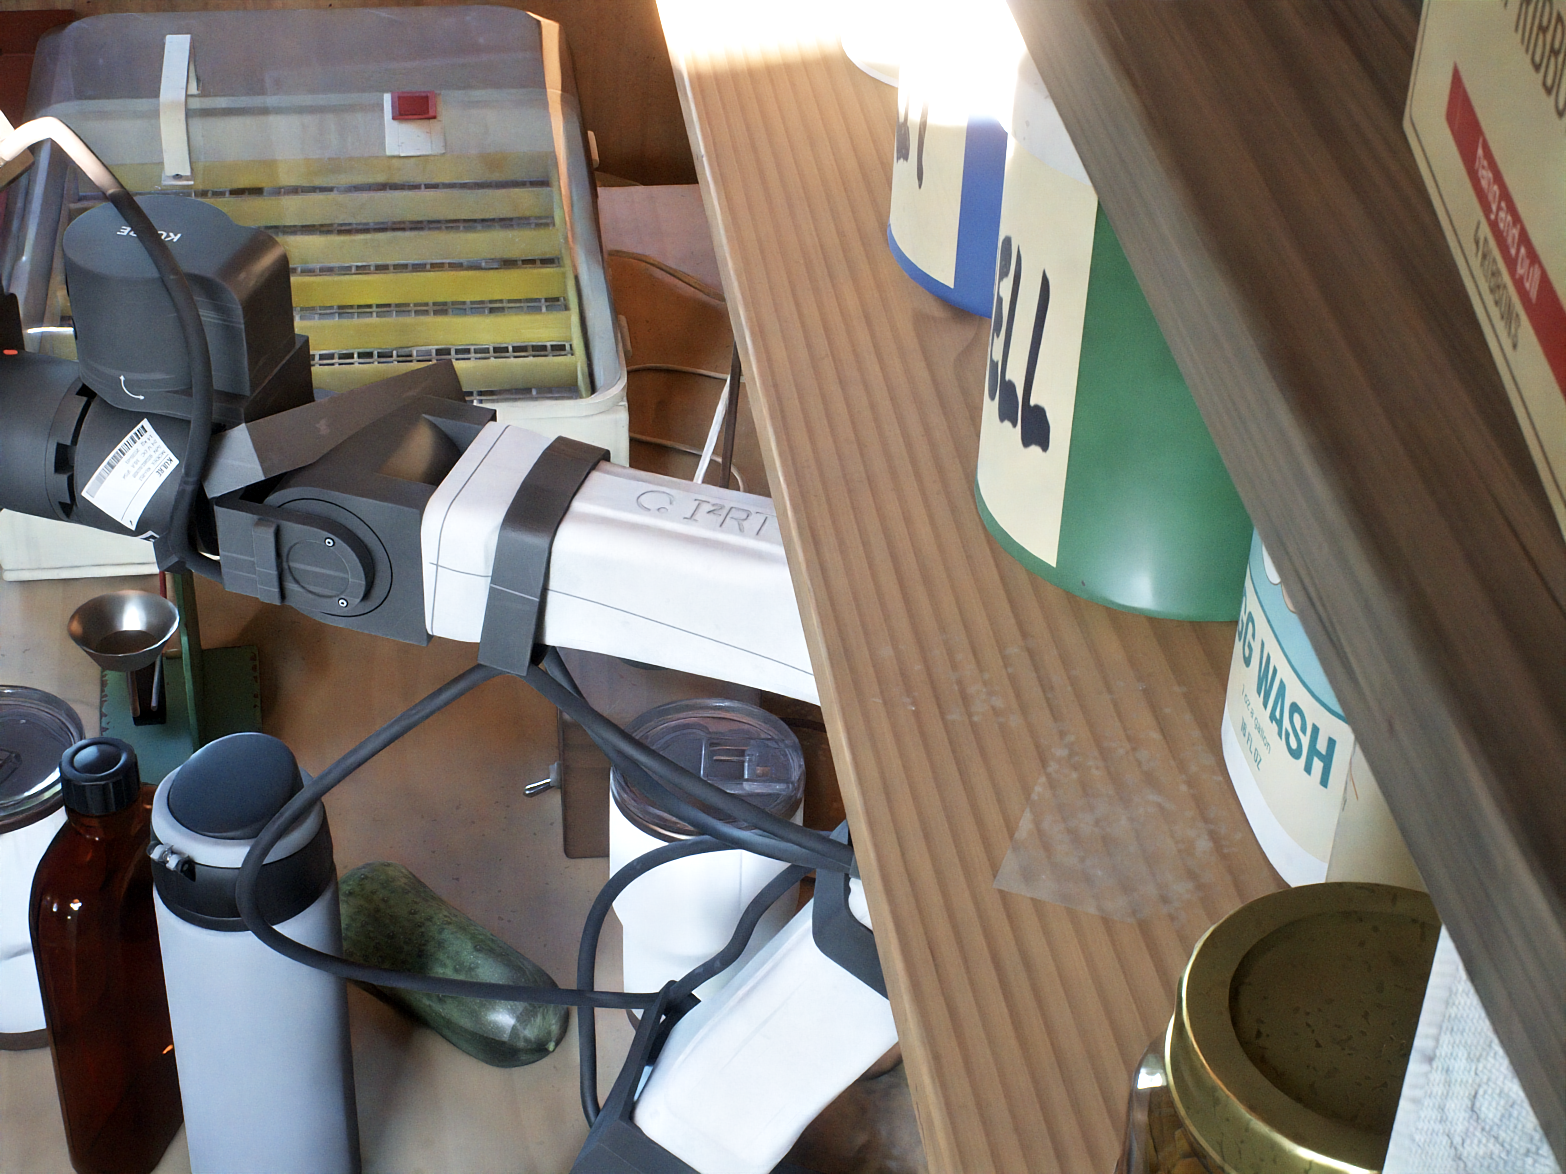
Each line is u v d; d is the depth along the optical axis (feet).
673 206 6.467
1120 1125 2.062
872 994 3.203
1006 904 2.255
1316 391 0.934
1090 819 2.346
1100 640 2.552
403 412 3.105
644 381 5.834
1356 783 1.878
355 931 4.253
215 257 2.954
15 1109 4.104
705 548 2.929
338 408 3.060
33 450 3.106
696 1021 3.451
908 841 2.313
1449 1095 1.194
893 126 3.390
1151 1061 2.117
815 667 2.565
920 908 2.247
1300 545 0.916
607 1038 4.272
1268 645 2.251
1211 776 2.399
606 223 6.387
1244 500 0.976
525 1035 4.116
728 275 3.103
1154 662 2.528
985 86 2.876
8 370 3.145
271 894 3.484
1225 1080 1.527
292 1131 3.734
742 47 3.555
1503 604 0.838
